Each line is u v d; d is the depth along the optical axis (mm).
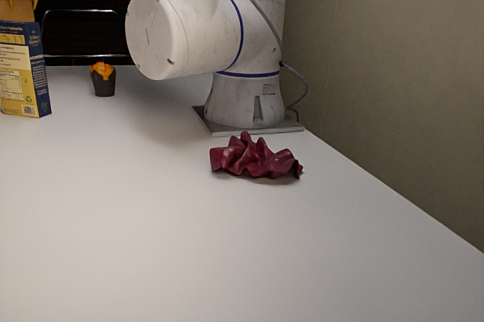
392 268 495
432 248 537
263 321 409
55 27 5501
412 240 553
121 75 1450
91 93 1203
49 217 572
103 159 764
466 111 1027
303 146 866
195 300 432
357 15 1437
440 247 540
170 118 1014
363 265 498
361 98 1449
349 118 1531
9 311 409
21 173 697
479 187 1008
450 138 1083
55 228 548
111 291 441
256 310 422
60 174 699
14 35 905
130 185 670
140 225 561
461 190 1062
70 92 1203
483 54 968
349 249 527
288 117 1019
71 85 1282
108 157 773
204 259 496
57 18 5447
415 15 1170
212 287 451
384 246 537
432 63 1123
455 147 1069
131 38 794
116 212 590
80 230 545
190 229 555
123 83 1338
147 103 1131
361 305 435
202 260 494
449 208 1105
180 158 782
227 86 925
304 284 462
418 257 518
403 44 1226
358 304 436
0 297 426
